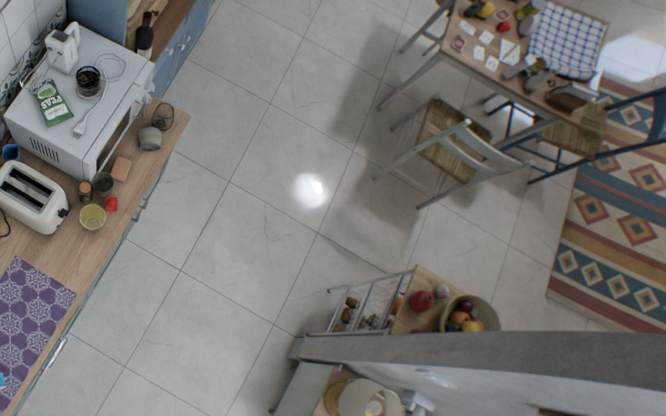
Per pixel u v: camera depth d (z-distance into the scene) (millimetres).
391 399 1669
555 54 2172
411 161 2814
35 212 1654
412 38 2880
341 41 3059
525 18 2194
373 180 2778
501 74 2150
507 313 2537
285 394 2298
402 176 2786
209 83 2959
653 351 806
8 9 1433
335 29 3087
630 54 3051
